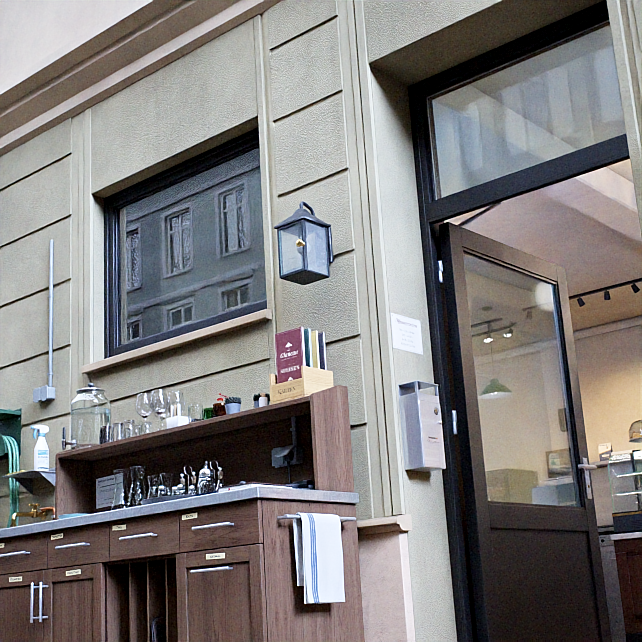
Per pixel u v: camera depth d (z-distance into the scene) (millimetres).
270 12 5164
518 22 4425
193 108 5438
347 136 4702
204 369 5052
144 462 5089
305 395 4218
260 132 5071
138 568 4307
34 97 6277
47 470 5629
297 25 5022
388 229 4525
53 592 4508
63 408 5740
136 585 4281
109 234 5898
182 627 3952
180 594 3988
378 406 4333
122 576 4374
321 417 4177
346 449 4253
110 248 5870
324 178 4752
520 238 8329
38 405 5898
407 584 4088
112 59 5855
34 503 5663
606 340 11116
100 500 5259
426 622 4125
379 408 4328
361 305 4487
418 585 4138
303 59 4956
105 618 4280
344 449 4243
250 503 3828
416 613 4089
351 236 4577
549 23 4447
